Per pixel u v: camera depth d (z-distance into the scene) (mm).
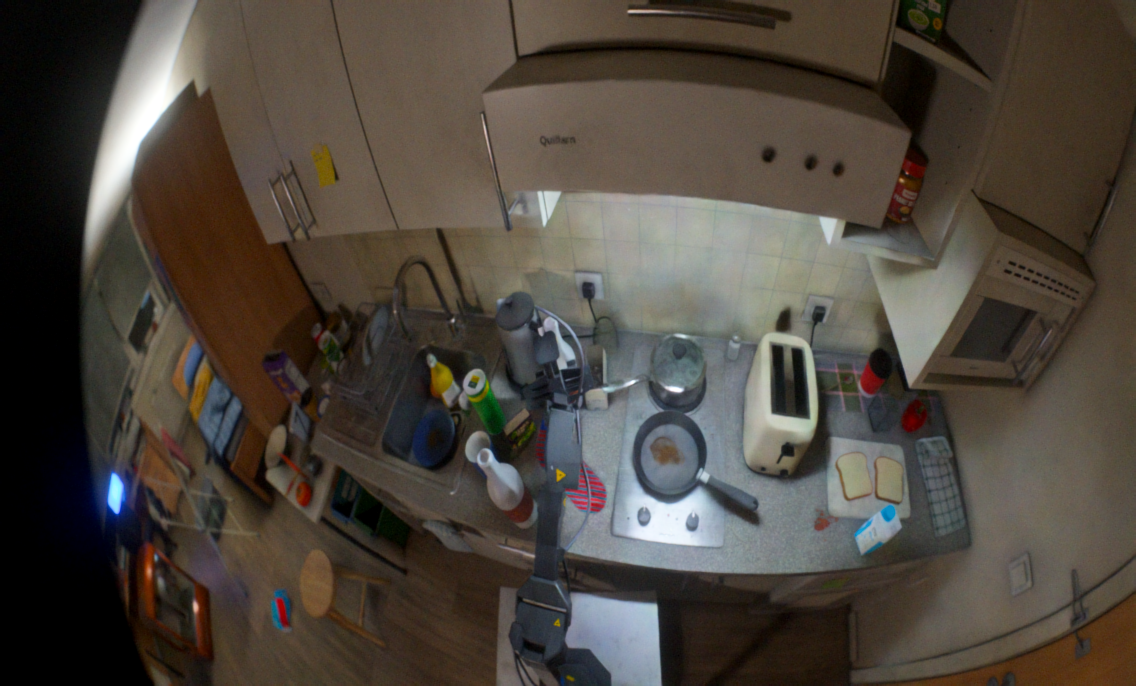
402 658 1196
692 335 1172
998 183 382
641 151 370
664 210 891
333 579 1004
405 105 442
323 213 589
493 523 833
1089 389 349
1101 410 301
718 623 1427
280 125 427
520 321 919
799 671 1259
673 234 934
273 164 489
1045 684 237
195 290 543
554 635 492
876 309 994
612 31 380
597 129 358
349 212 586
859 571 791
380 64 391
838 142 327
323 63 367
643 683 755
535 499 877
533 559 1174
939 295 534
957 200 451
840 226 533
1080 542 292
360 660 1117
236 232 763
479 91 435
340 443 909
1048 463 465
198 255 544
